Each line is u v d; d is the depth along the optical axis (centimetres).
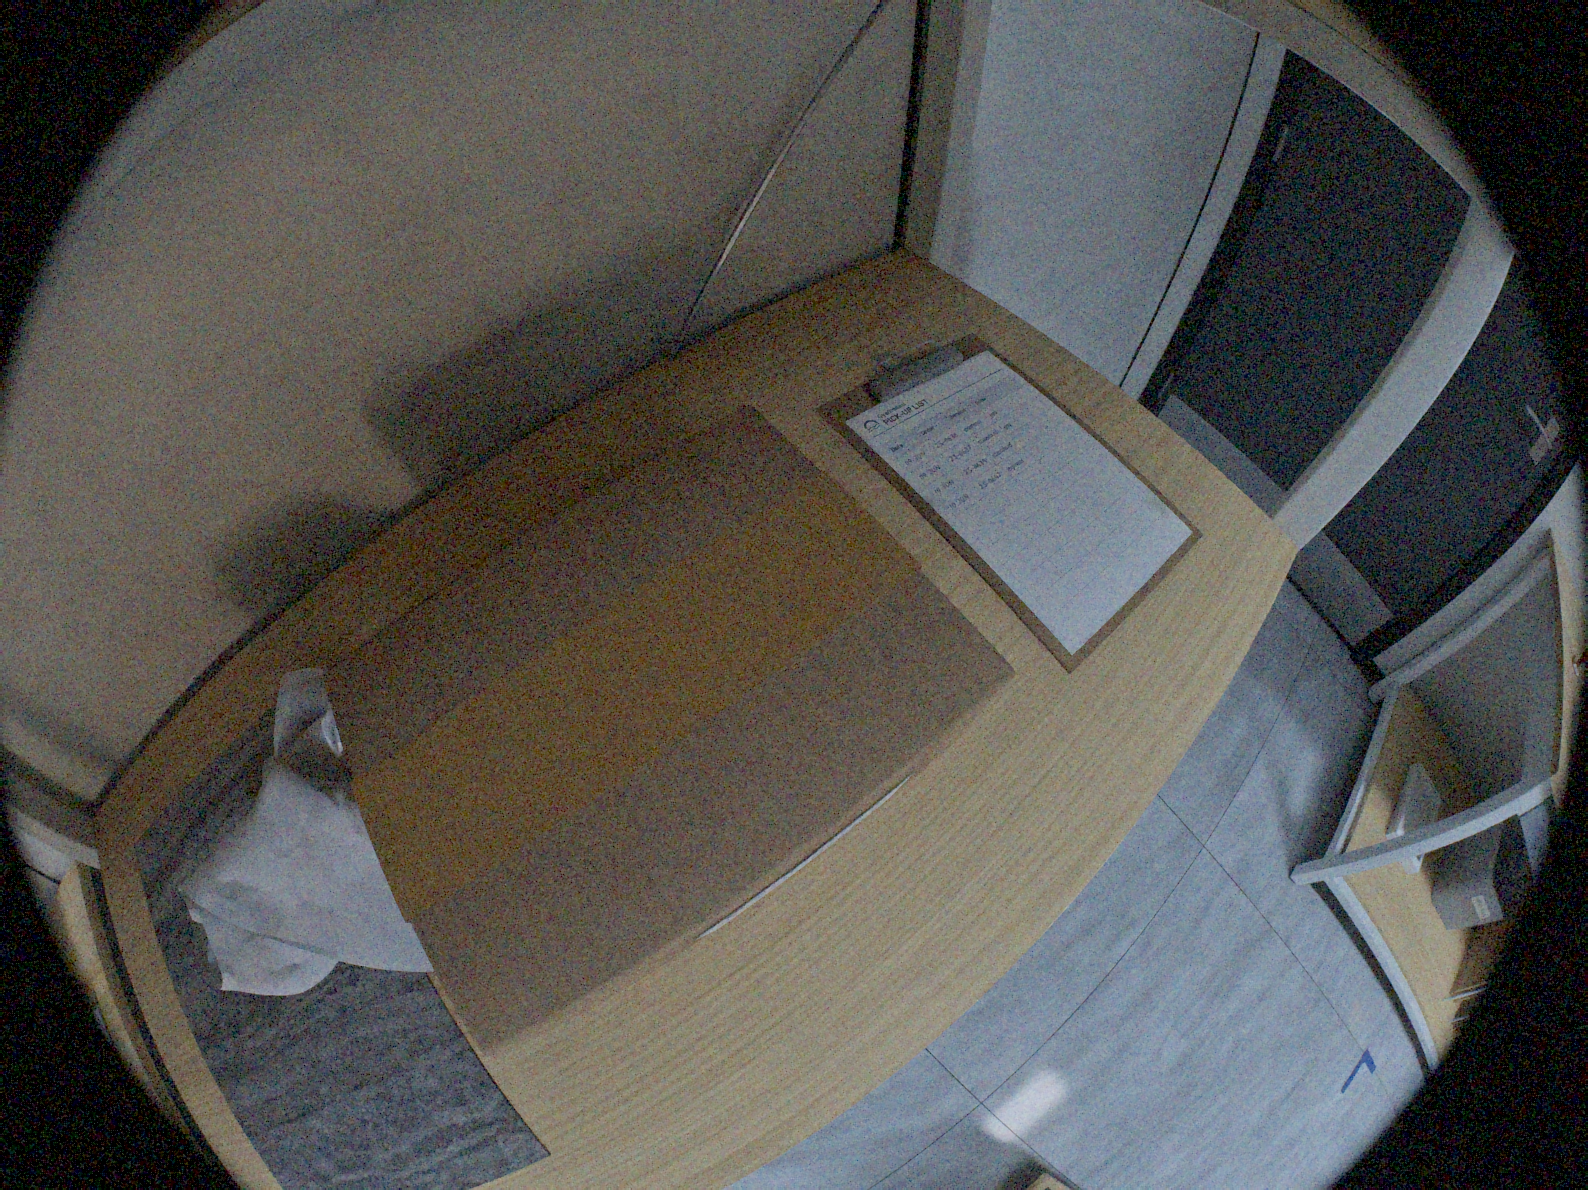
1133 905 101.8
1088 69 46.6
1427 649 97.7
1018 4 34.8
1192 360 131.4
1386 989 74.4
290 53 12.4
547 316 35.7
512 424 40.0
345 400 29.2
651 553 21.7
